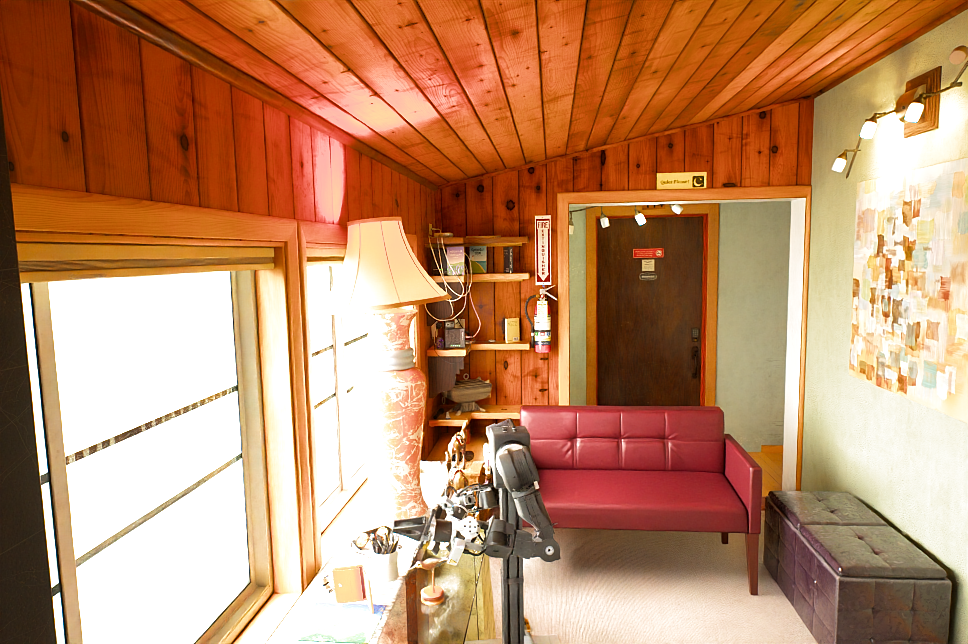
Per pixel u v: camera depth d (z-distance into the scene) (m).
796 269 4.277
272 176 1.820
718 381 5.573
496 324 4.400
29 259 0.999
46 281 1.035
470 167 3.871
